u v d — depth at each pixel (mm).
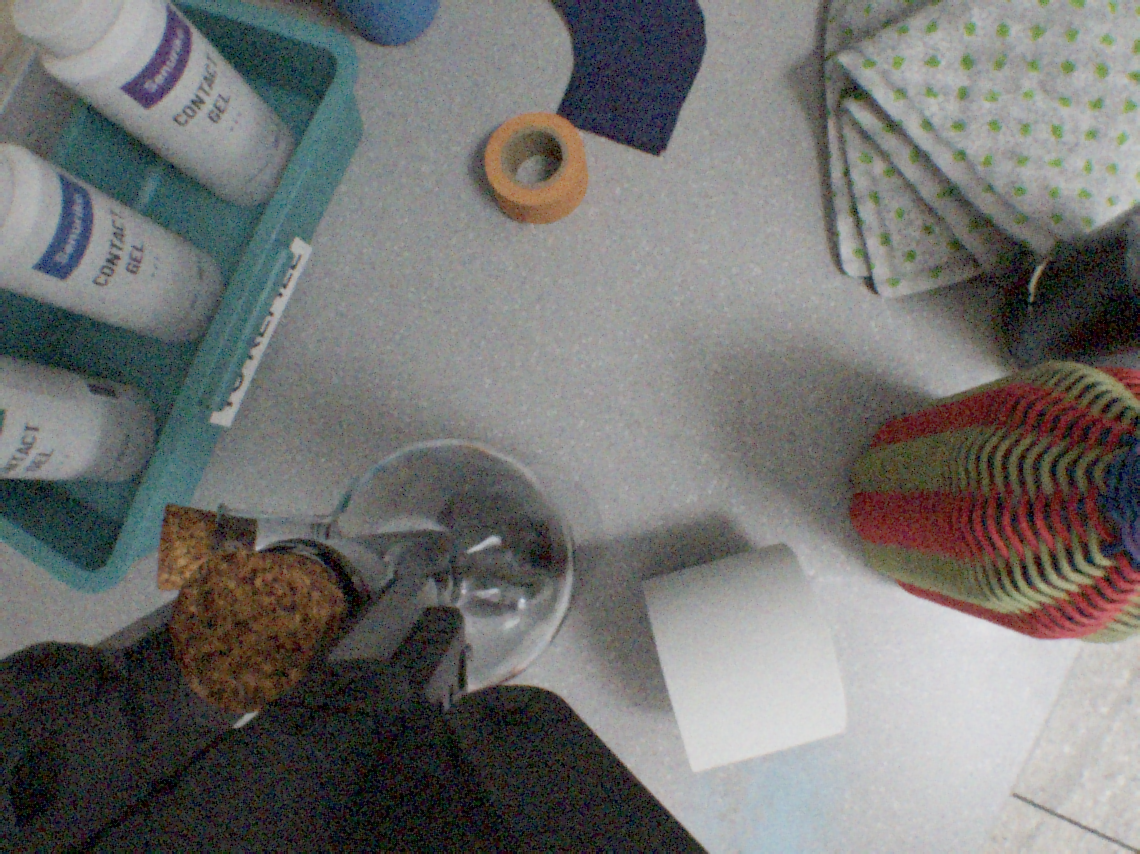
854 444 341
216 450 371
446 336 364
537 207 343
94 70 243
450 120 374
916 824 322
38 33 223
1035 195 300
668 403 351
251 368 360
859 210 336
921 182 321
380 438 363
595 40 366
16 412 274
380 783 71
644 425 351
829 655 257
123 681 87
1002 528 196
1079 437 188
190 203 381
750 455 345
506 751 64
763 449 345
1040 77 285
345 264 373
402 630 102
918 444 257
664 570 344
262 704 94
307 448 366
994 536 199
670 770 336
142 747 53
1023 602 199
